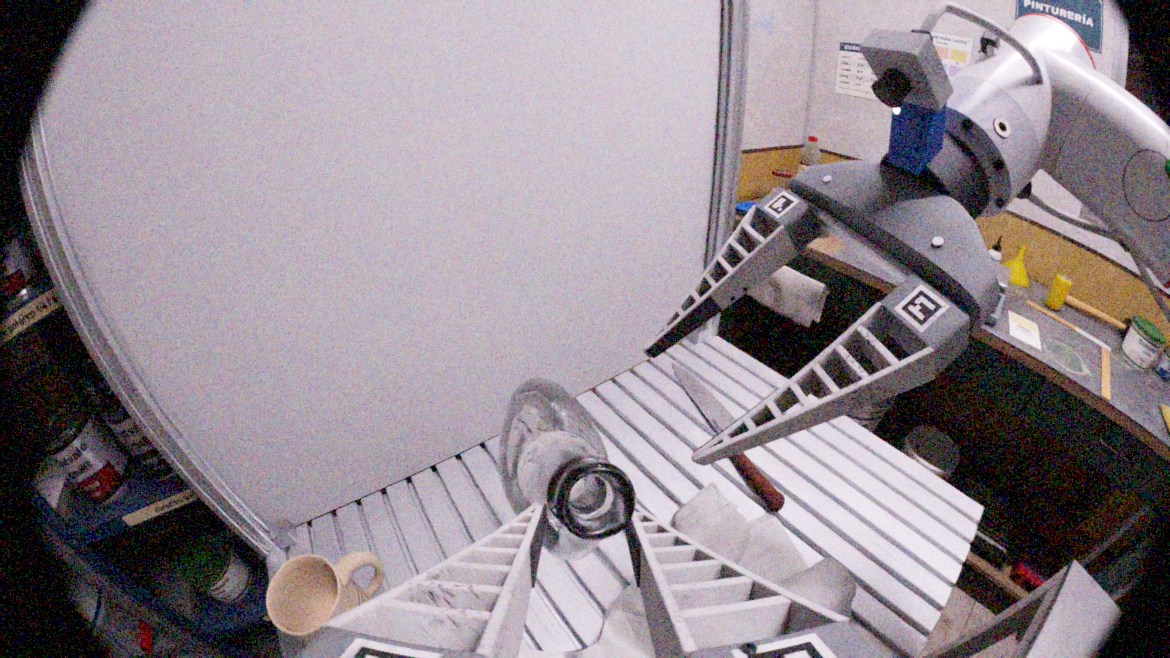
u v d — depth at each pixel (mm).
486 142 392
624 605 355
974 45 795
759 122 1260
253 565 580
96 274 191
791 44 1185
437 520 460
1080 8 440
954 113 151
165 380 267
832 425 580
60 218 146
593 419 621
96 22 109
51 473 278
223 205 259
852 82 1202
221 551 500
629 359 699
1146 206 85
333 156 306
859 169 202
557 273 526
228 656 472
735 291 247
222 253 273
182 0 158
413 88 322
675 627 70
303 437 393
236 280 290
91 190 167
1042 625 239
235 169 254
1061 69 112
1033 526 813
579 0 370
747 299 1715
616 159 501
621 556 426
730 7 474
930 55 120
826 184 214
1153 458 340
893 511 433
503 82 371
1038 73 119
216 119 226
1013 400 675
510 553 113
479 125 379
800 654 55
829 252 1007
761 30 1074
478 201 417
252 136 252
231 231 272
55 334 325
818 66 1283
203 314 278
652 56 458
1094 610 206
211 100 216
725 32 497
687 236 651
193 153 223
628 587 374
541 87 398
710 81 532
